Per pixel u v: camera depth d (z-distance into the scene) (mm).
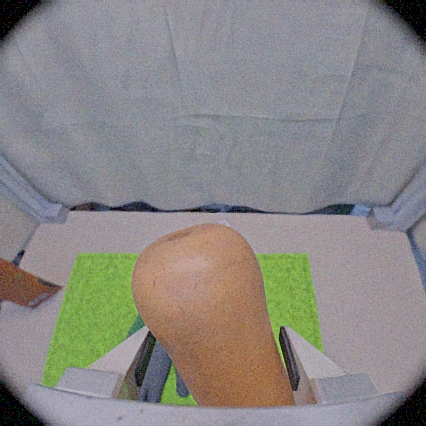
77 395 58
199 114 349
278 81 279
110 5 224
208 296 81
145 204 1489
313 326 376
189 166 436
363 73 262
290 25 224
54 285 433
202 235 93
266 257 453
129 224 534
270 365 96
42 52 277
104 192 522
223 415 55
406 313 368
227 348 87
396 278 405
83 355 382
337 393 68
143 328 112
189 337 83
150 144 387
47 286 414
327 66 257
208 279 82
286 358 102
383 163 394
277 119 324
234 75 287
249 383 90
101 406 55
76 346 391
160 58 278
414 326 354
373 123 336
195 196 510
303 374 84
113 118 345
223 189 491
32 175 477
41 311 436
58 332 407
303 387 83
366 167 413
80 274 471
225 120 347
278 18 222
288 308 397
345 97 287
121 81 296
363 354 345
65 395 57
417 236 431
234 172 439
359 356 344
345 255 442
